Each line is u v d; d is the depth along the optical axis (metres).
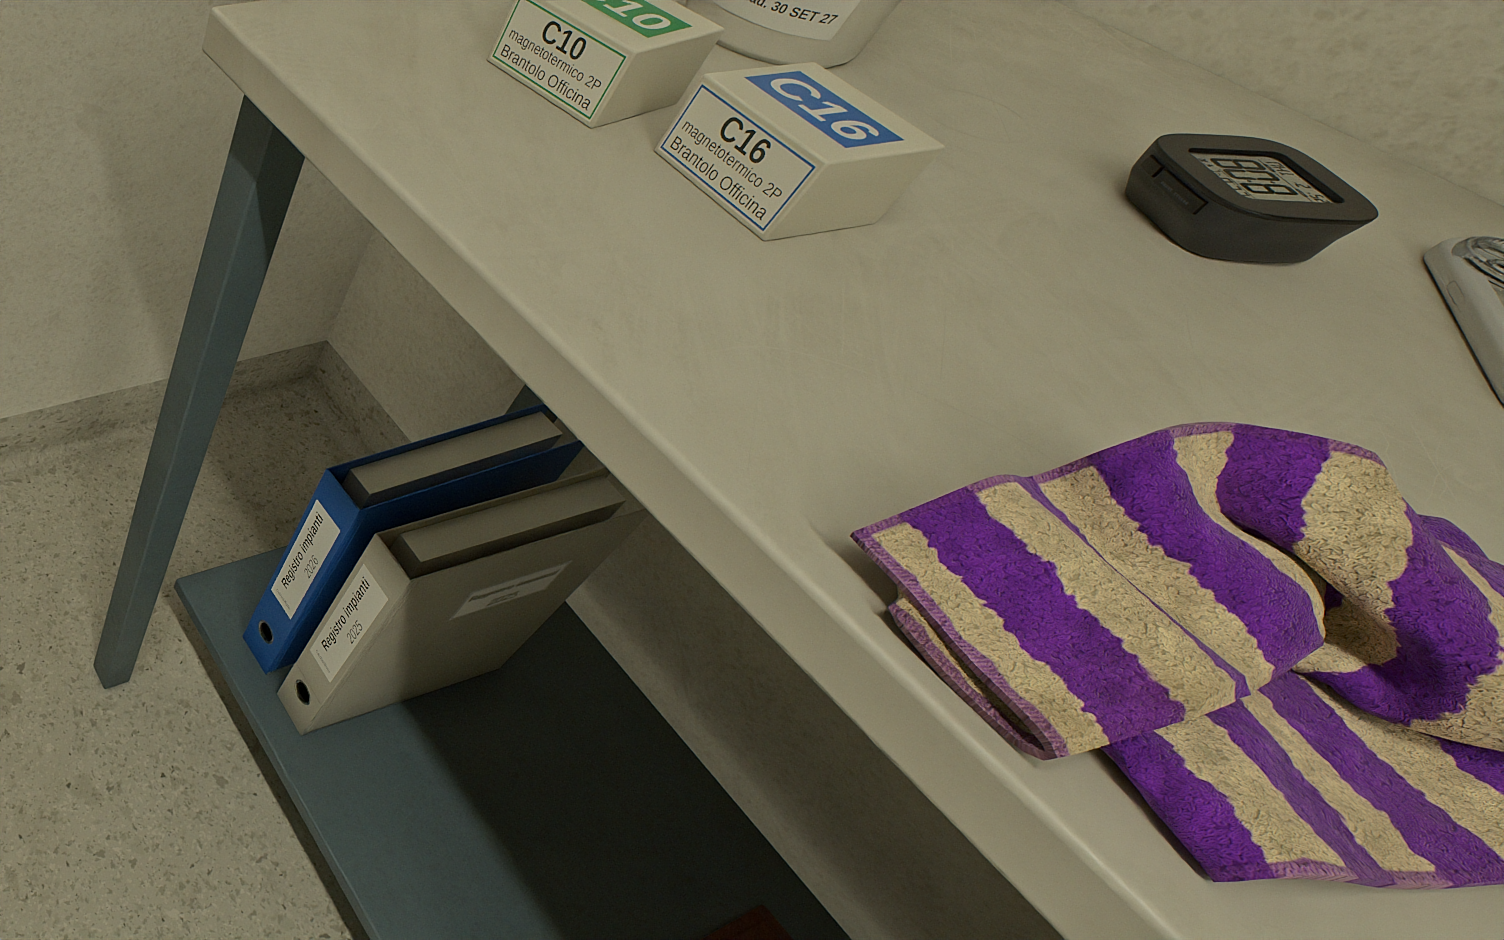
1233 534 0.320
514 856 0.987
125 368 1.458
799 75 0.497
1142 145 0.561
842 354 0.428
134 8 1.004
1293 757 0.301
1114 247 0.493
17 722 1.245
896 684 0.327
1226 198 0.472
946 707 0.318
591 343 0.424
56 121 1.075
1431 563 0.296
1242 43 0.613
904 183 0.473
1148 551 0.326
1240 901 0.282
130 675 1.274
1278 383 0.431
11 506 1.468
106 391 1.485
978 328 0.445
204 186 1.231
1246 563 0.314
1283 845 0.275
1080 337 0.445
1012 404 0.413
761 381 0.414
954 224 0.499
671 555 1.085
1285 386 0.430
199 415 0.861
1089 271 0.478
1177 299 0.467
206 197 1.247
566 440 1.184
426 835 0.996
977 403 0.413
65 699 1.269
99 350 1.404
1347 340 0.453
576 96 0.541
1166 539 0.322
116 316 1.361
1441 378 0.439
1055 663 0.305
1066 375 0.427
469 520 0.869
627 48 0.509
